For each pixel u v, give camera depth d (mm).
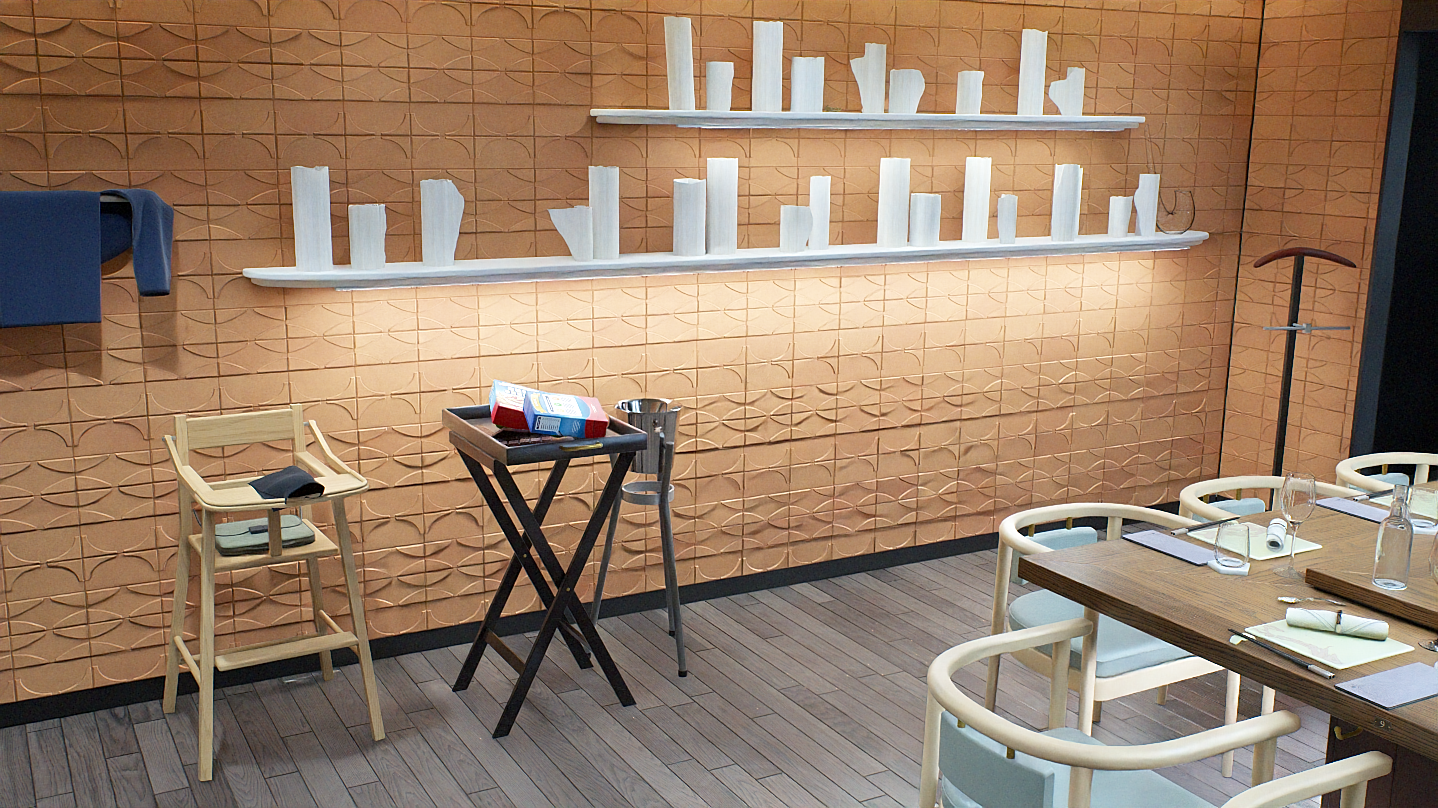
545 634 3893
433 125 4188
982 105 5189
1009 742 2435
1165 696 4157
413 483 4371
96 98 3729
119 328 3866
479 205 4302
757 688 4242
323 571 4287
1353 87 5477
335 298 4143
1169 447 6053
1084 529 3873
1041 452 5685
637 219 4578
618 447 3789
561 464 4214
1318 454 5773
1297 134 5720
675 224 4492
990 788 2522
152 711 4030
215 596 4135
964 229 5154
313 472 3851
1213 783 3681
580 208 4270
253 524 3860
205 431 3854
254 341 4051
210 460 4055
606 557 4386
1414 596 2782
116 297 3847
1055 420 5690
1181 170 5767
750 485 5009
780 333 4945
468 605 4550
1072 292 5595
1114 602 2884
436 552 4460
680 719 4017
